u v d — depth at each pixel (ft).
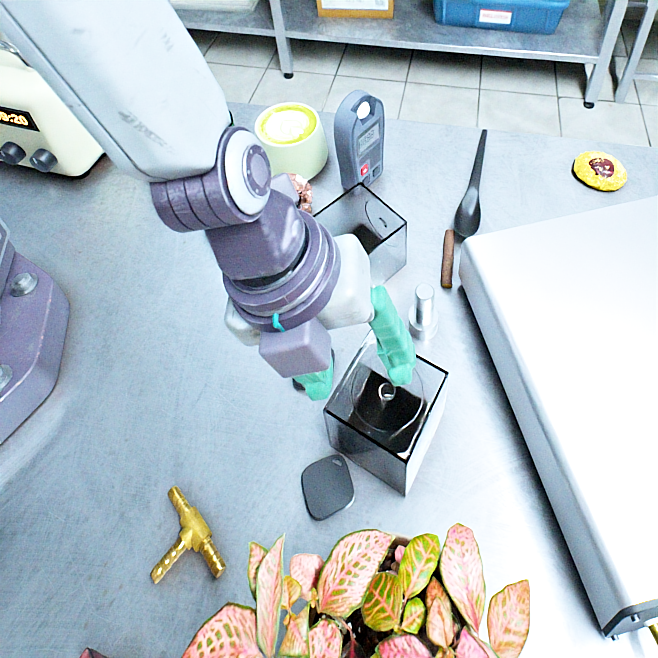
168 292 2.051
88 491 1.612
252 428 1.712
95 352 1.895
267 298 1.034
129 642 1.415
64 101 0.744
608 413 1.486
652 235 1.889
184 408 1.759
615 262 1.815
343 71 7.780
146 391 1.799
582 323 1.667
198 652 1.042
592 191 2.358
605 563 1.282
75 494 1.609
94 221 2.293
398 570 1.134
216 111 0.896
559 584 1.451
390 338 1.285
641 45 6.584
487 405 1.748
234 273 1.032
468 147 2.556
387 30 7.110
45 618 1.459
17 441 1.712
